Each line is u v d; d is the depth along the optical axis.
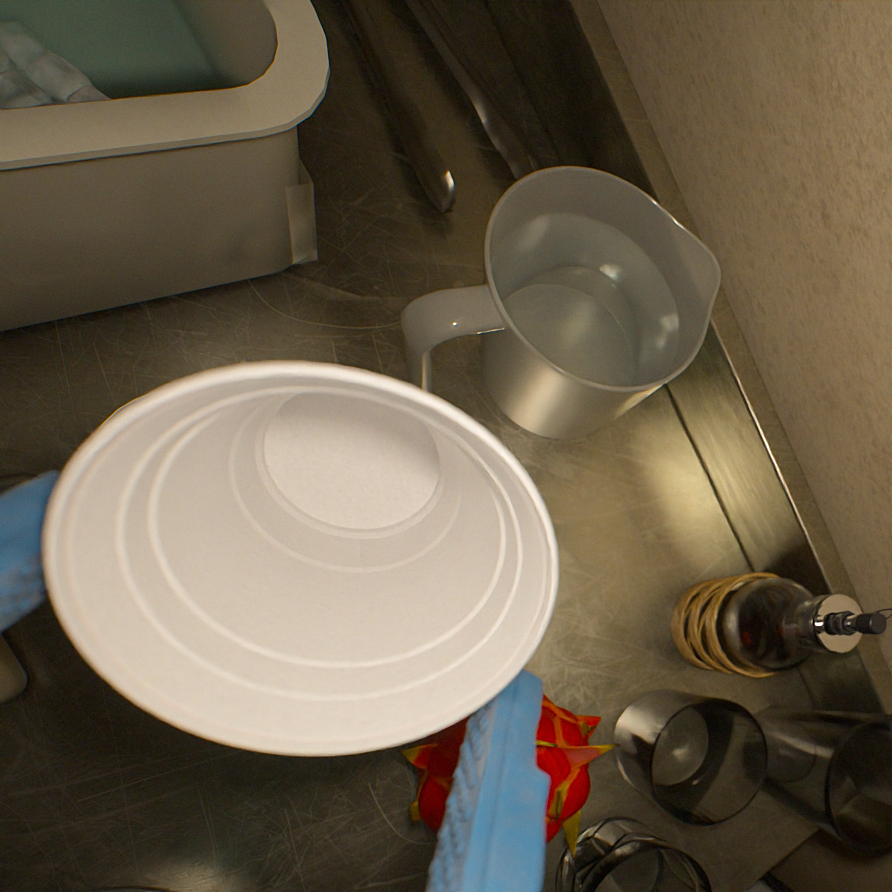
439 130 0.444
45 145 0.228
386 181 0.427
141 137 0.241
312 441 0.202
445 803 0.343
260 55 0.295
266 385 0.116
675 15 0.374
